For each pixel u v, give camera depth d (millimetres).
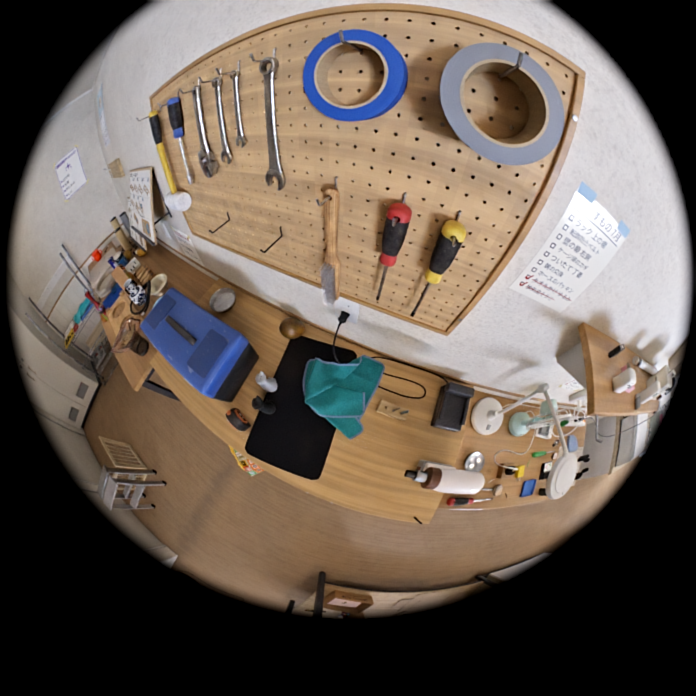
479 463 418
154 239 591
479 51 70
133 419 805
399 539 538
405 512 309
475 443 475
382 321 526
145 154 444
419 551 426
